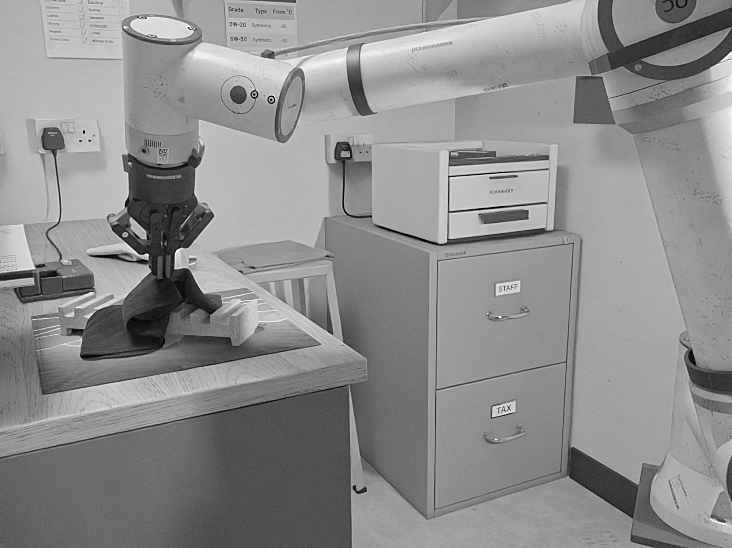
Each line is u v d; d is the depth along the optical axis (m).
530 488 2.003
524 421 1.941
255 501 0.828
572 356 1.973
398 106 0.814
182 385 0.783
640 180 1.718
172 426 0.763
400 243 1.811
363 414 2.136
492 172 1.783
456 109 2.362
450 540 1.772
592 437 1.969
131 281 1.242
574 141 1.898
